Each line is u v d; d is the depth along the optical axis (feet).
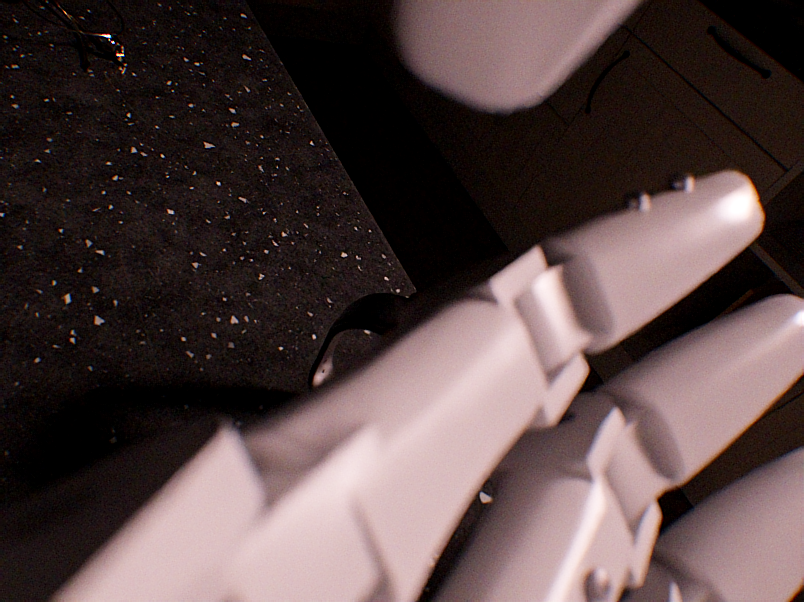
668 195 0.220
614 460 0.203
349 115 6.862
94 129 0.905
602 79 4.797
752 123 3.898
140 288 0.751
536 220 5.604
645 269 0.204
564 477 0.182
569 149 5.168
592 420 0.206
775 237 4.040
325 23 7.606
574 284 0.196
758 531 0.223
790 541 0.225
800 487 0.237
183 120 0.998
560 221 5.363
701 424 0.218
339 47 7.869
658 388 0.219
